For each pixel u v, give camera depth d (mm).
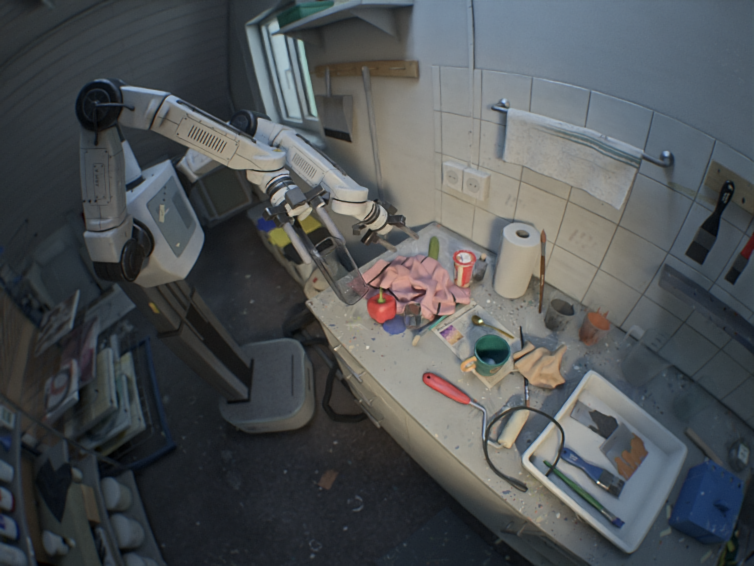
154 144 2416
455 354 744
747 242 281
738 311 356
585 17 377
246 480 1233
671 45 268
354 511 1113
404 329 821
